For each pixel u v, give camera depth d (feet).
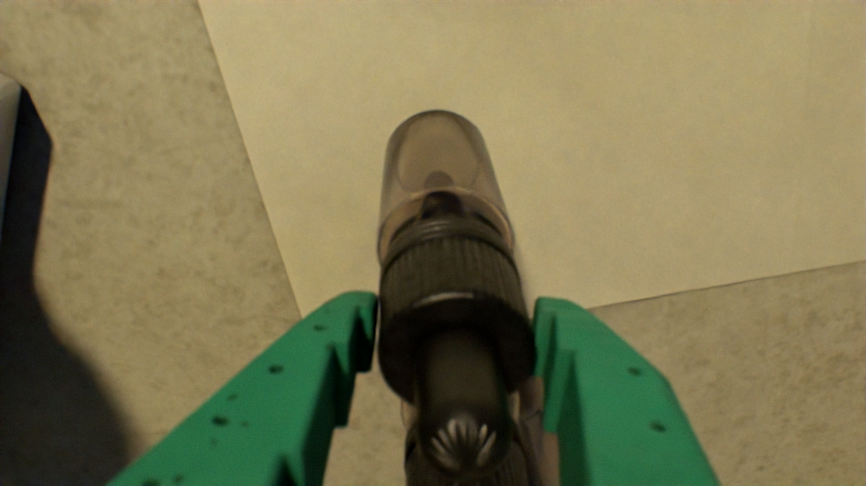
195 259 0.560
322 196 0.534
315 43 0.477
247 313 0.587
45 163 0.515
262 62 0.482
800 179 0.541
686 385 0.644
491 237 0.336
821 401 0.661
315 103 0.498
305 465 0.216
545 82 0.496
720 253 0.572
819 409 0.666
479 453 0.242
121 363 0.609
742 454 0.692
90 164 0.517
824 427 0.678
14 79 0.477
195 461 0.202
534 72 0.493
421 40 0.479
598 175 0.533
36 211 0.534
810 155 0.531
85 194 0.529
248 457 0.205
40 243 0.548
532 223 0.552
